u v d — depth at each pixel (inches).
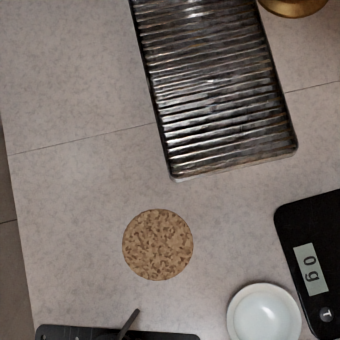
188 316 28.46
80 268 29.26
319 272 28.06
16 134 31.22
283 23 32.32
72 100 31.61
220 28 32.21
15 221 66.24
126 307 28.68
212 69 31.60
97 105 31.48
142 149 30.74
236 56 31.74
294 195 29.81
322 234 28.54
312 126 30.72
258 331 27.82
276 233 29.34
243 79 31.38
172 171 30.16
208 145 30.50
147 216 29.53
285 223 28.74
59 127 31.23
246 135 30.56
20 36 32.72
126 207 29.97
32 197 30.29
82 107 31.48
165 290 28.82
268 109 29.97
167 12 32.59
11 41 32.66
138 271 28.84
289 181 30.00
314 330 27.40
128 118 31.22
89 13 32.93
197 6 31.64
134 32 32.52
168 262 28.90
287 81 31.42
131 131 31.02
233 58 31.72
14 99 31.75
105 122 31.21
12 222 66.22
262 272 28.87
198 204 29.87
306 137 30.58
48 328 28.16
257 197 29.85
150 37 32.23
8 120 31.45
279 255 29.05
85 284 29.04
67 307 28.79
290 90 31.28
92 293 28.92
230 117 29.94
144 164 30.53
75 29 32.70
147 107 31.34
